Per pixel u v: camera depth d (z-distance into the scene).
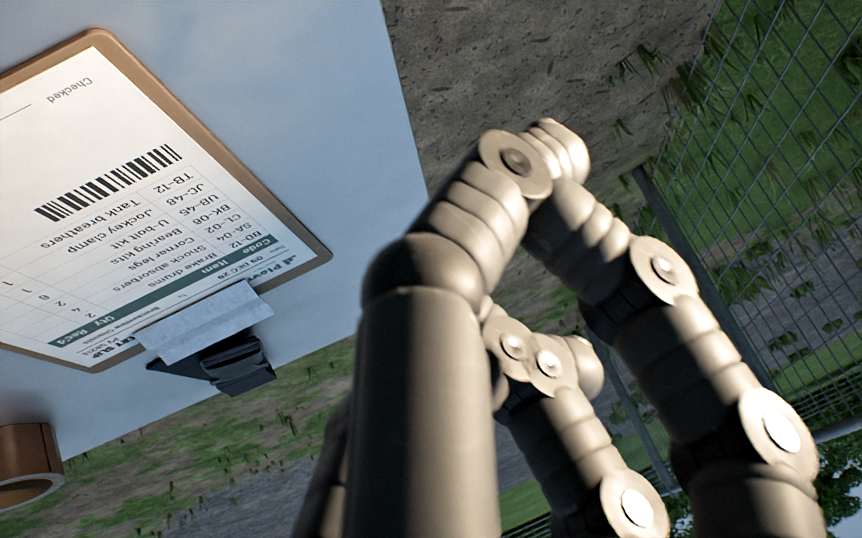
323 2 0.377
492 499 0.094
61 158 0.394
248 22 0.368
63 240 0.457
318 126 0.467
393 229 0.638
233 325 0.627
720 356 0.135
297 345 0.791
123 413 0.763
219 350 0.672
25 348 0.556
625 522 0.152
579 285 0.145
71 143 0.387
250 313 0.624
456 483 0.090
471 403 0.099
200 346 0.632
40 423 0.701
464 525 0.087
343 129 0.480
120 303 0.553
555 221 0.141
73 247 0.468
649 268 0.141
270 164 0.482
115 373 0.669
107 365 0.640
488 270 0.121
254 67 0.398
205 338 0.628
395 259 0.113
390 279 0.111
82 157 0.399
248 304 0.612
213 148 0.439
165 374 0.717
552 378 0.166
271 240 0.561
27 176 0.395
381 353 0.103
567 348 0.175
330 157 0.502
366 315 0.110
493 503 0.094
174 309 0.596
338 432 0.137
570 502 0.157
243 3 0.357
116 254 0.494
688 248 2.993
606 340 0.148
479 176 0.131
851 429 2.287
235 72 0.395
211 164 0.450
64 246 0.463
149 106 0.386
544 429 0.161
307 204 0.544
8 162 0.381
